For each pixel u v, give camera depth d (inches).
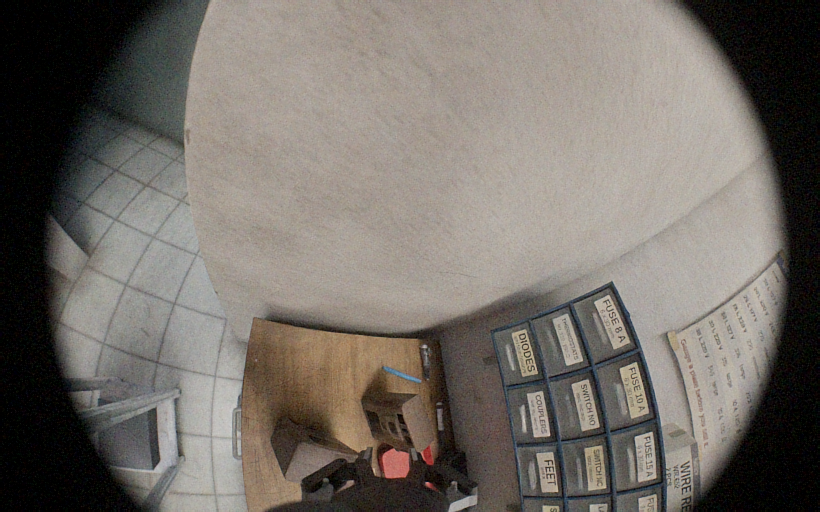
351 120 3.09
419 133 3.56
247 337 23.47
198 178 2.91
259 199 4.18
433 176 4.60
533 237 7.55
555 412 7.87
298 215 5.02
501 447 12.80
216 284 7.75
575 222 6.83
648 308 8.61
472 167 4.44
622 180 4.58
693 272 5.75
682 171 3.41
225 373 21.92
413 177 4.57
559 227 7.06
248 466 4.43
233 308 11.29
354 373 13.36
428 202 5.37
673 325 6.40
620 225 7.35
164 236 19.60
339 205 5.01
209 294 25.63
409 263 8.23
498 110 3.11
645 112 2.17
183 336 18.15
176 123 19.27
